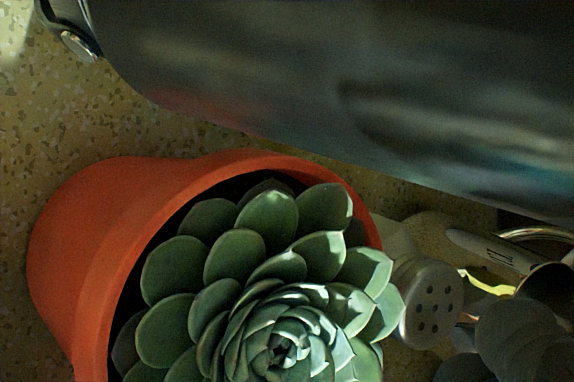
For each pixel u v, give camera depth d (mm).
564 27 165
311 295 352
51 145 405
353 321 369
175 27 259
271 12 225
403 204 543
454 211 571
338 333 357
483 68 180
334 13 208
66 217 383
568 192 181
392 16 195
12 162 396
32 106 396
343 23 207
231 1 236
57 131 405
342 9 206
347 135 227
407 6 192
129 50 286
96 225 358
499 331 170
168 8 259
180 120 441
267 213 346
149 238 323
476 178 202
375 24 199
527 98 175
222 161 340
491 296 470
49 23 349
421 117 200
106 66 412
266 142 425
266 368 339
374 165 235
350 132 225
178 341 341
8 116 390
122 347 334
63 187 407
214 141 455
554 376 158
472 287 478
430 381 593
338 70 213
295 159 354
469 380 187
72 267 358
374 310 384
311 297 353
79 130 411
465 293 479
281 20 223
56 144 406
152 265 325
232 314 338
